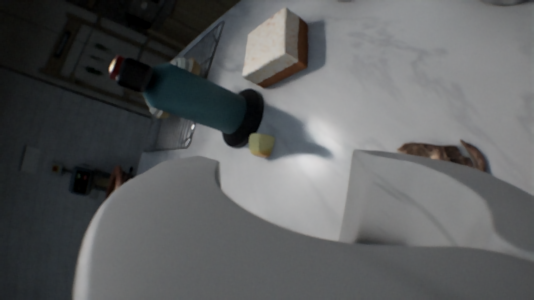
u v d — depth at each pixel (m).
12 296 1.346
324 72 0.227
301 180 0.213
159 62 2.401
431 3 0.150
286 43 0.232
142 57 2.275
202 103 0.252
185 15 1.993
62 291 1.668
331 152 0.197
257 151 0.246
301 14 0.283
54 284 1.628
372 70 0.184
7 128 1.447
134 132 2.248
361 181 0.086
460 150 0.119
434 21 0.147
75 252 1.805
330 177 0.191
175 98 0.235
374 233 0.074
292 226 0.206
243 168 0.287
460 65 0.127
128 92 1.840
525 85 0.093
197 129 0.430
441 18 0.142
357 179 0.091
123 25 2.104
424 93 0.145
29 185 1.572
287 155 0.236
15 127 1.495
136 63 0.199
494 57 0.109
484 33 0.116
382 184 0.071
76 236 1.828
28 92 1.561
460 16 0.130
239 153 0.302
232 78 0.378
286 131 0.247
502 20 0.106
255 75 0.273
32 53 1.556
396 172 0.064
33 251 1.542
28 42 1.519
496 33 0.109
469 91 0.120
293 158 0.229
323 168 0.199
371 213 0.076
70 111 1.829
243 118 0.287
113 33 2.024
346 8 0.224
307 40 0.257
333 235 0.172
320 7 0.258
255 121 0.280
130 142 2.222
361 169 0.087
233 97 0.280
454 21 0.134
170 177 0.052
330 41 0.231
